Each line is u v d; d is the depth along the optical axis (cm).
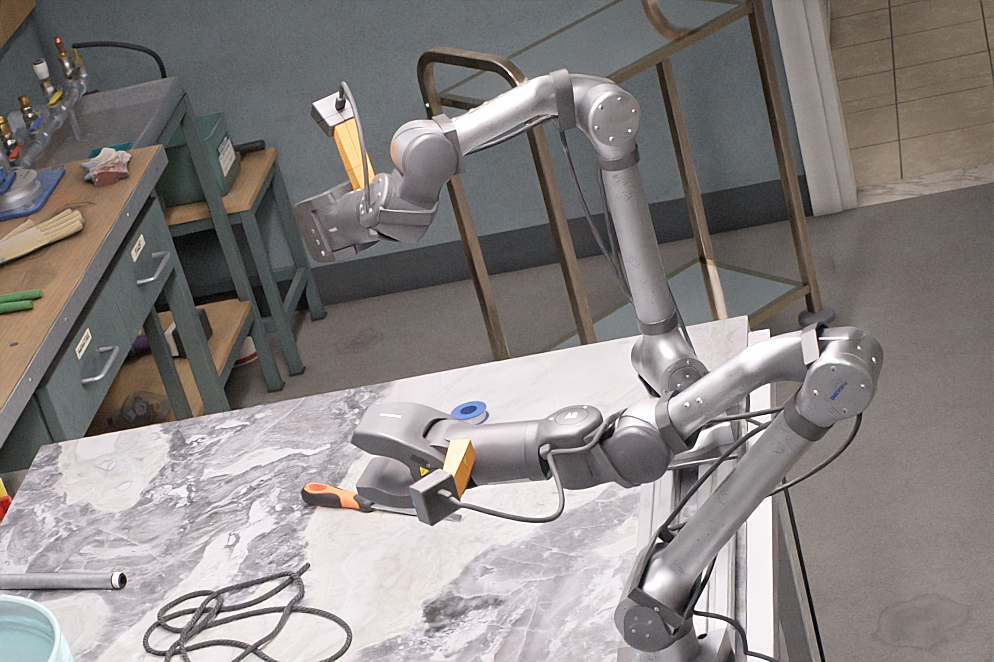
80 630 313.7
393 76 574.7
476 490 317.6
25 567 333.6
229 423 356.3
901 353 505.4
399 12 566.0
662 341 295.3
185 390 527.1
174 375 503.0
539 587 291.9
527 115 278.7
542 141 450.7
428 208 279.3
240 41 575.8
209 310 563.0
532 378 342.0
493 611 290.0
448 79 573.0
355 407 349.4
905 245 549.7
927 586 427.5
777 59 558.3
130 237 451.0
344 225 288.2
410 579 302.0
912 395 488.6
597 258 590.1
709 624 268.6
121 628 311.2
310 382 572.7
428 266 600.0
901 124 611.0
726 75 562.2
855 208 574.5
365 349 580.6
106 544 333.0
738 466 242.2
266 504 330.4
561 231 459.2
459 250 596.4
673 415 240.0
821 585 437.0
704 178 576.6
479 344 565.5
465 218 485.3
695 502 299.5
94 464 356.6
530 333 563.2
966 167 577.6
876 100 629.3
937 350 502.2
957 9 670.5
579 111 281.9
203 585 315.3
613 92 278.5
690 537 247.4
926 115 611.6
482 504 313.8
